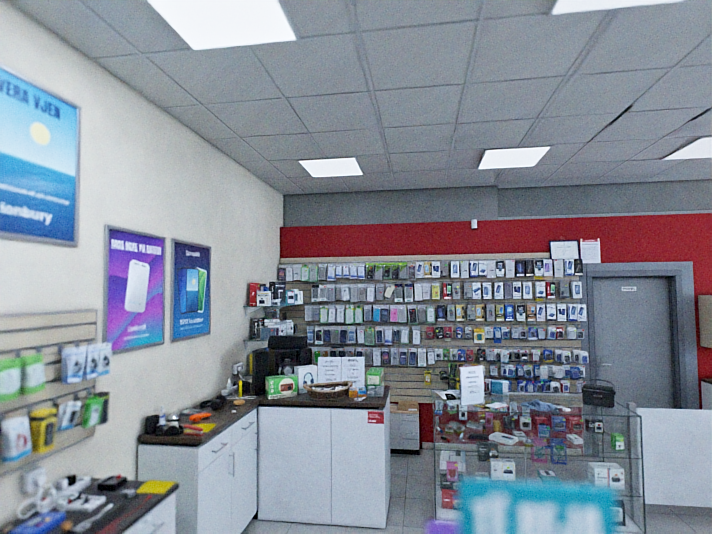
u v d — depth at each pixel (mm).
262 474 3331
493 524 695
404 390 4844
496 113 2949
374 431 3219
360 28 1983
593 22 1955
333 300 4922
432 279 4856
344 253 5041
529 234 4742
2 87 1734
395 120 3053
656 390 4570
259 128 3179
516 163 4078
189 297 3114
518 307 4612
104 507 1864
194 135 3231
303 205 5289
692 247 4493
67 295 2045
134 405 2509
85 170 2168
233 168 3904
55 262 1981
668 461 3150
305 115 2954
